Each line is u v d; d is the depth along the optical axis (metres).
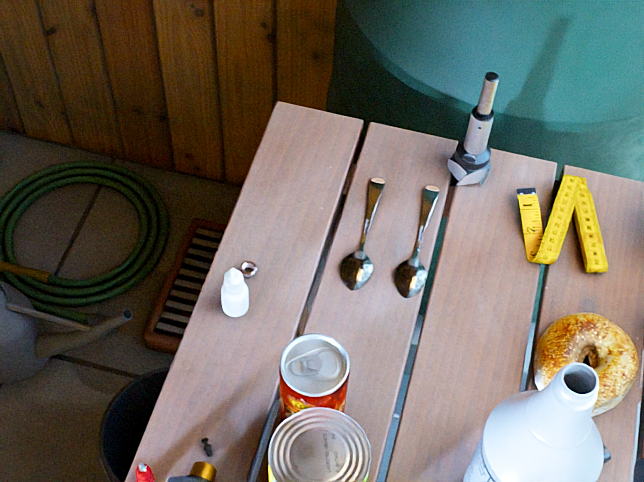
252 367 0.886
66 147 2.228
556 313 0.930
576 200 0.989
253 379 0.879
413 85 1.100
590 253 0.952
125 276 2.020
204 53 1.875
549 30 0.980
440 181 1.016
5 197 2.121
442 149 1.040
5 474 1.788
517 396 0.742
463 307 0.930
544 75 1.020
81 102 2.095
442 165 1.028
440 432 0.857
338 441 0.742
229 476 0.827
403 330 0.914
